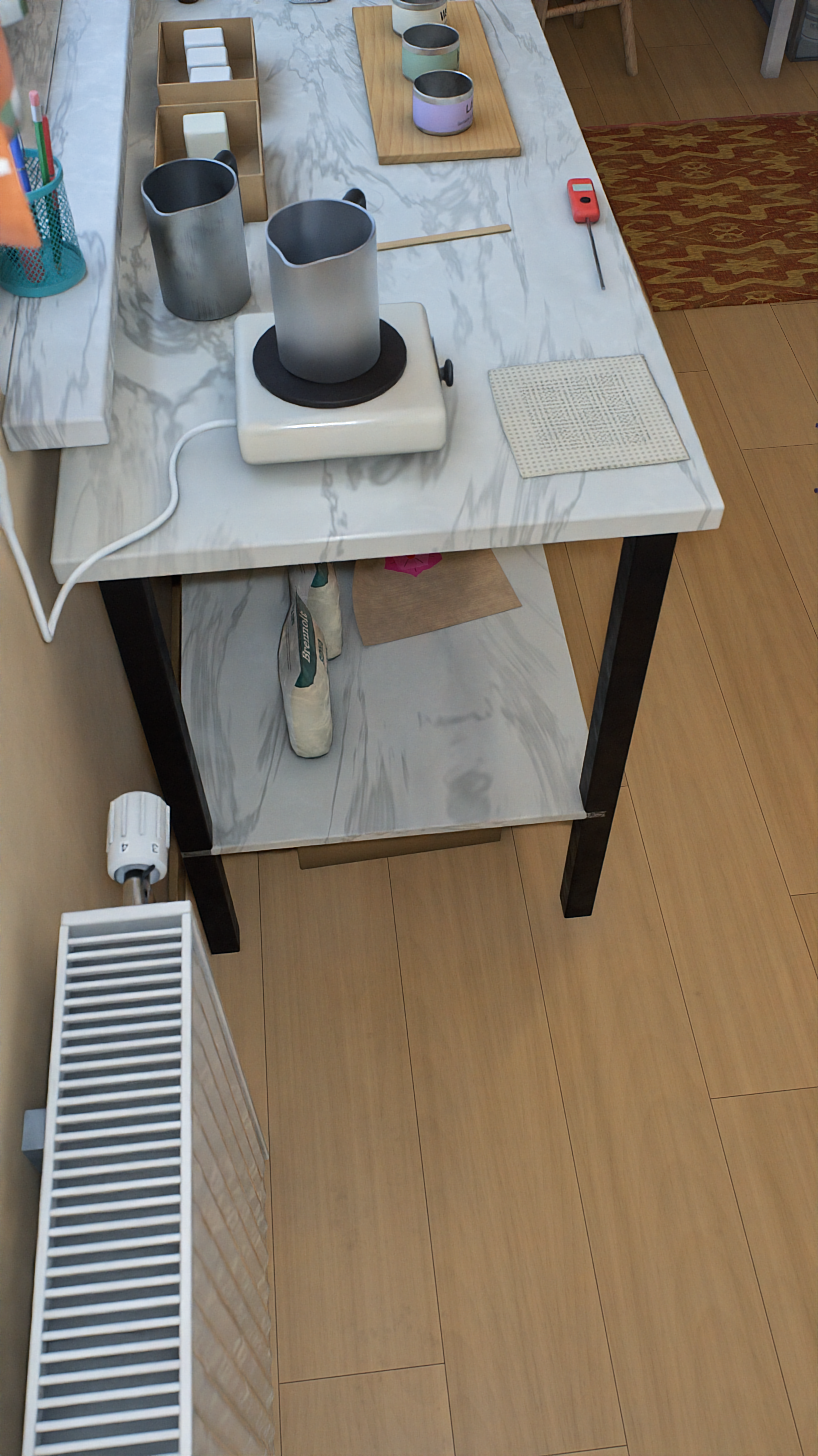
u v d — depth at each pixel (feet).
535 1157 5.055
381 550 3.585
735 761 6.253
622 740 4.609
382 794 5.043
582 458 3.715
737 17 11.330
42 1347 2.509
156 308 4.210
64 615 3.924
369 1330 4.666
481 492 3.640
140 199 4.632
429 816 4.976
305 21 5.522
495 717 5.279
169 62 5.258
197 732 5.242
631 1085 5.235
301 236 3.554
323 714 4.919
